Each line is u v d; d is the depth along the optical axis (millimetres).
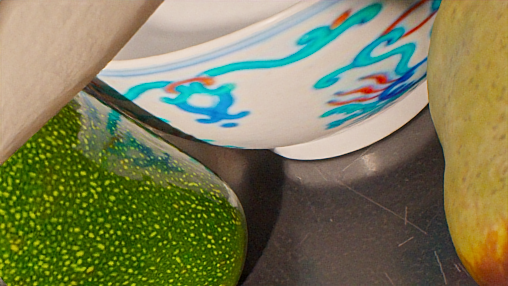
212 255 241
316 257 257
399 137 272
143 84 241
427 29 231
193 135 259
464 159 174
